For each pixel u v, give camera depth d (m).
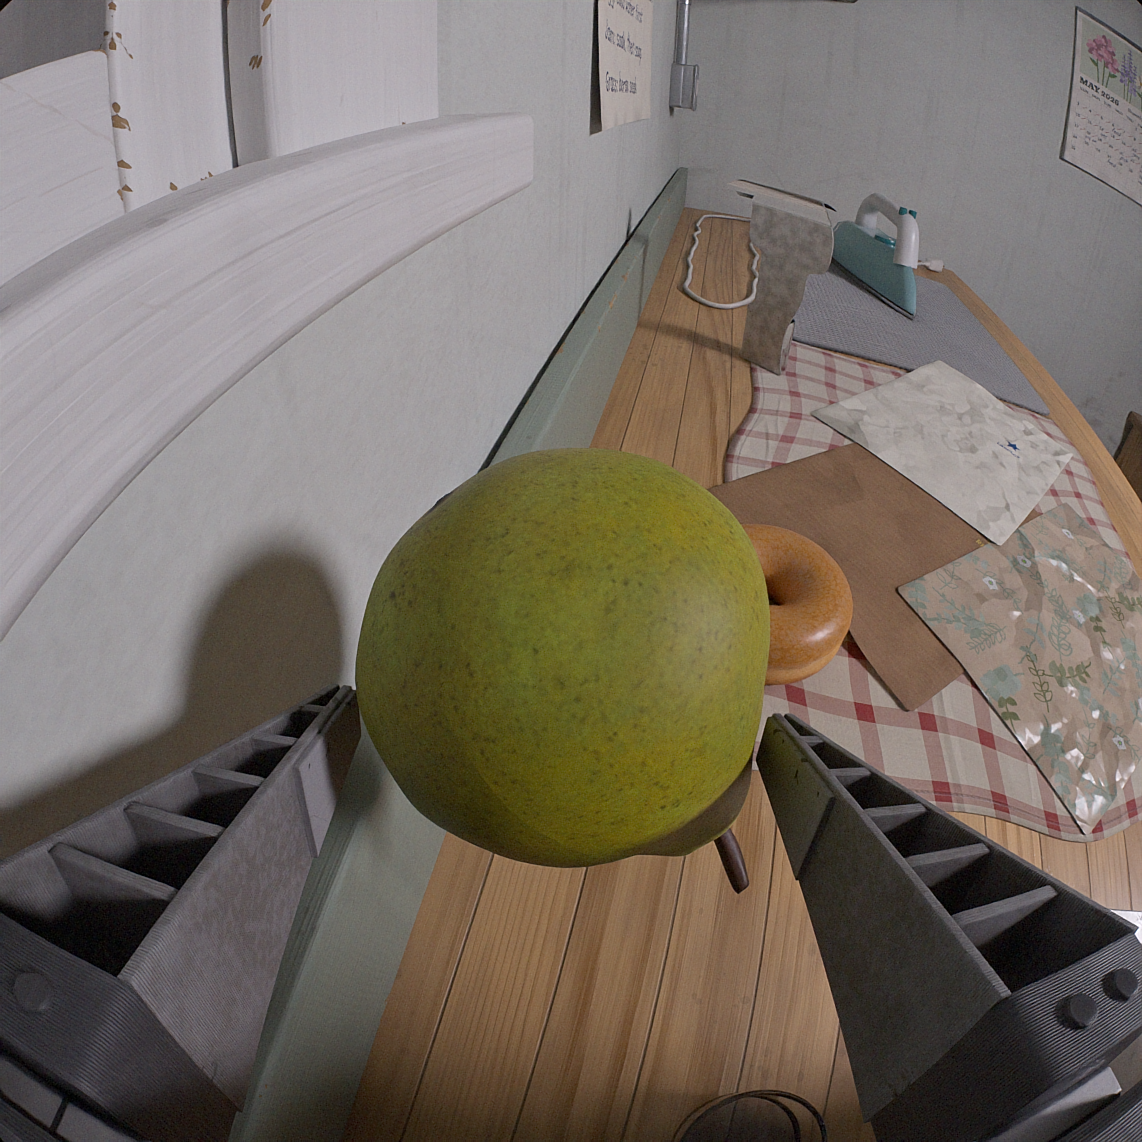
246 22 0.059
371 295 0.148
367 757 0.168
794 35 0.767
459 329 0.213
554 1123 0.154
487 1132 0.150
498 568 0.071
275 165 0.066
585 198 0.356
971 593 0.340
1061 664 0.300
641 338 0.576
